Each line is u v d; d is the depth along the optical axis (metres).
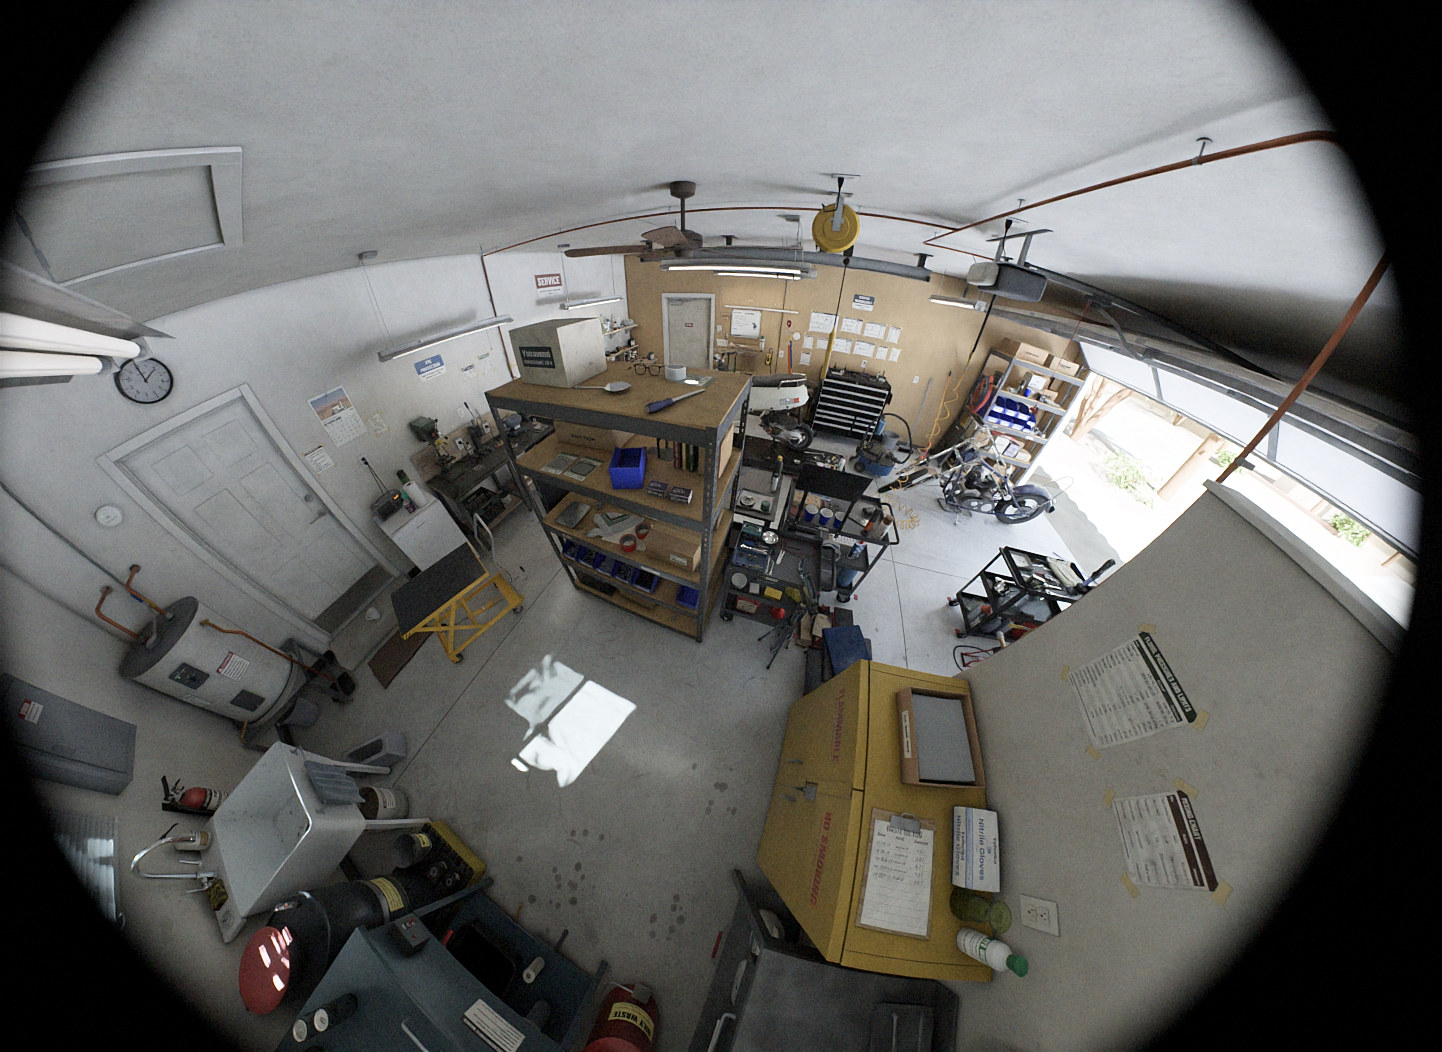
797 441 3.496
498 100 0.364
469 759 1.212
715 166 0.880
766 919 0.582
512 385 1.268
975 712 0.666
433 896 0.545
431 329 1.979
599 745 1.402
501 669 1.719
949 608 2.020
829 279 3.366
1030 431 2.752
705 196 1.281
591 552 2.046
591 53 0.289
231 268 0.461
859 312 3.460
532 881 0.773
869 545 2.676
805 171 0.848
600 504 1.879
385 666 1.547
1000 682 0.622
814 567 1.621
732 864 0.907
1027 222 0.677
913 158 0.569
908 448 4.062
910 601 2.131
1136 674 0.251
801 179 0.935
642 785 1.235
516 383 1.290
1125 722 0.232
